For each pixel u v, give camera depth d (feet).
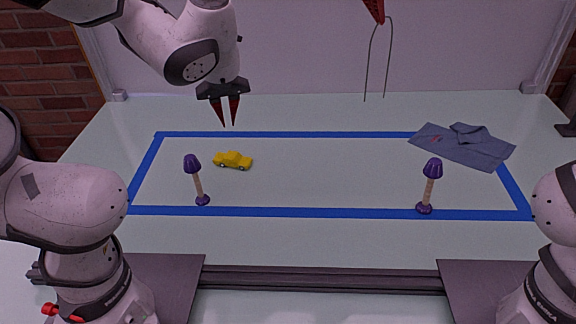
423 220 3.065
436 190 3.319
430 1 3.953
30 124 5.824
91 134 4.346
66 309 1.989
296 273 2.616
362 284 2.511
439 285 2.466
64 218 1.528
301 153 3.840
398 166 3.596
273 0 4.051
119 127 4.427
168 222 3.215
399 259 2.791
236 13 4.170
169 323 2.354
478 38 4.178
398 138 3.938
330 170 3.610
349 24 4.168
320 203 3.281
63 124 5.787
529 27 4.063
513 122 4.035
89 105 5.522
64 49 4.948
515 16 3.997
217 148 3.992
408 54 4.353
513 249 2.800
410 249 2.854
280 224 3.123
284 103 4.626
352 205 3.240
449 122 4.106
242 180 3.574
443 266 2.552
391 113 4.312
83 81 5.256
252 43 4.389
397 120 4.196
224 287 2.654
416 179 3.443
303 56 4.455
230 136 4.148
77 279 1.867
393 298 2.554
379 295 2.577
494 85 4.541
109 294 2.041
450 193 3.281
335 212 3.188
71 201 1.525
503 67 4.383
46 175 1.576
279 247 2.941
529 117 4.089
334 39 4.293
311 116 4.364
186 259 2.724
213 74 2.405
